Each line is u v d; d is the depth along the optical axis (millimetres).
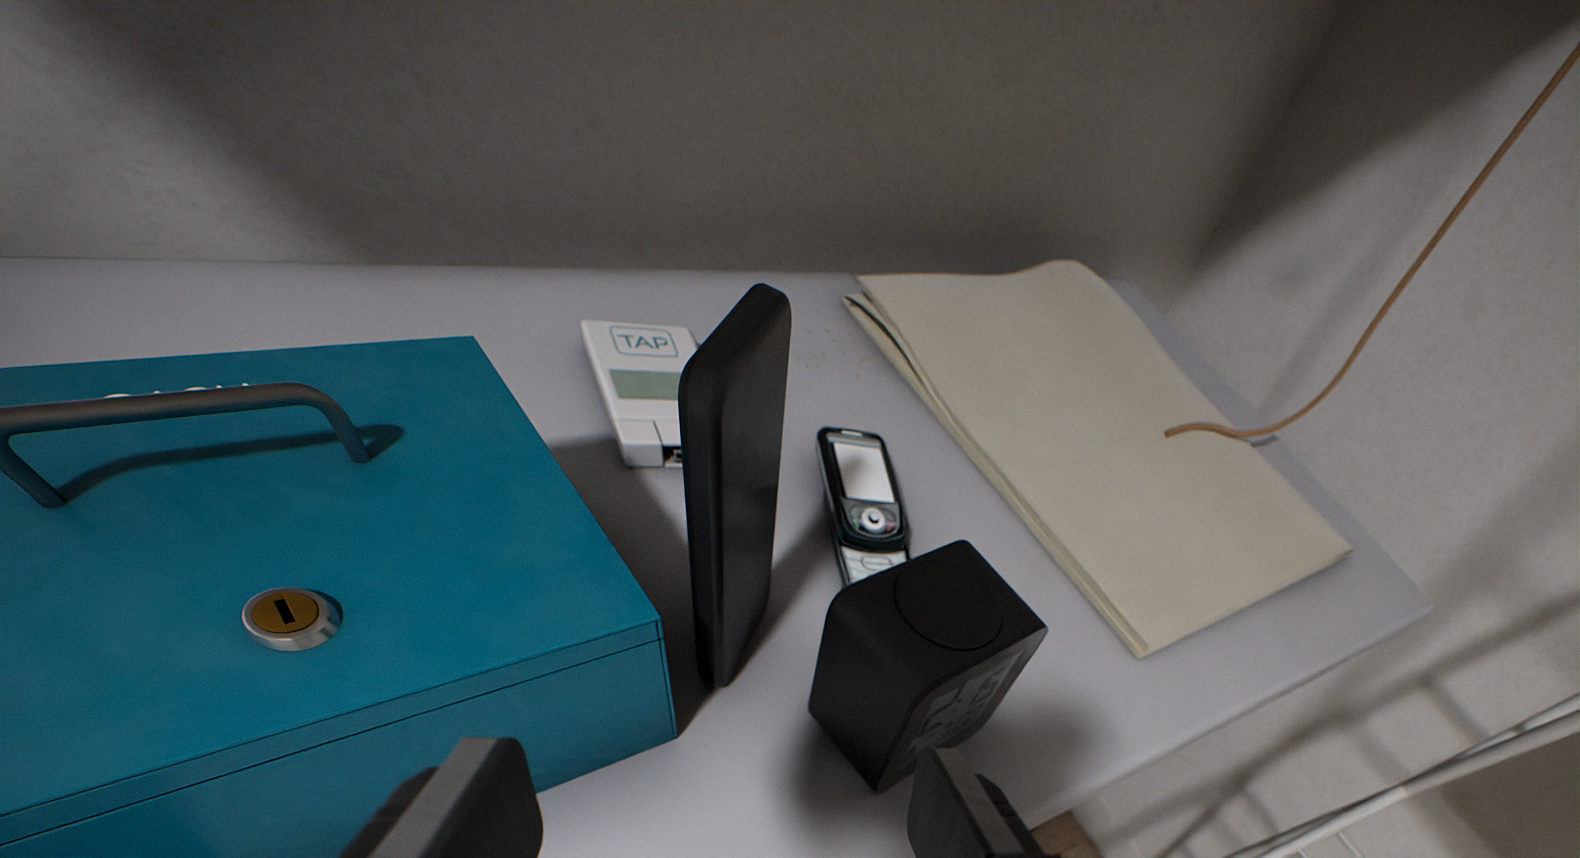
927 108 452
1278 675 438
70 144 289
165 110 294
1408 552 661
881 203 489
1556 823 649
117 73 280
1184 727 388
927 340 453
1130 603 410
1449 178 535
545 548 212
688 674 303
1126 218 616
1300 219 626
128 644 164
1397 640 701
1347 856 848
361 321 335
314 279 338
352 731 180
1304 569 479
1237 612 456
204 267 321
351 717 176
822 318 460
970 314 475
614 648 214
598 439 349
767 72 391
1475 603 632
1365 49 545
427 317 350
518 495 218
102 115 287
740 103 397
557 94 354
